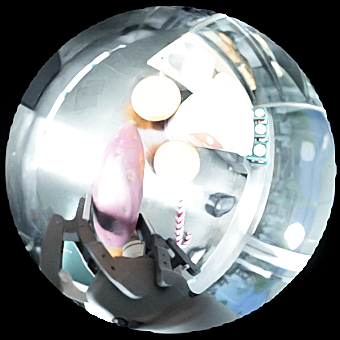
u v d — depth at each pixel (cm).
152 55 11.2
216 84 5.3
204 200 23.4
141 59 10.6
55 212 7.5
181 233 19.5
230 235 25.8
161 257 6.4
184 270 6.9
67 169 8.9
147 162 15.0
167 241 10.1
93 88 8.5
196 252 24.5
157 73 12.9
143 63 11.1
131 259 5.2
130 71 10.6
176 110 11.6
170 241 10.2
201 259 27.9
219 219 30.2
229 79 6.8
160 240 9.4
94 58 43.8
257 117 20.9
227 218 29.0
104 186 7.6
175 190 18.3
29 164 29.6
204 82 13.0
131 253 12.0
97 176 8.0
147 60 11.2
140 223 11.6
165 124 14.9
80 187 10.2
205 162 21.5
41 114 30.2
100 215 7.6
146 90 8.1
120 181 8.1
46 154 6.4
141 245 14.3
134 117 12.9
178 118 11.1
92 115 9.7
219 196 23.1
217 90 5.3
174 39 11.7
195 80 14.5
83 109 8.7
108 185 7.7
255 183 26.1
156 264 5.6
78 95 7.6
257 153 19.6
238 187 30.2
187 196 20.1
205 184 22.6
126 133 9.4
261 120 20.5
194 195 21.2
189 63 12.2
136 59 10.2
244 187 28.4
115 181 7.9
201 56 13.9
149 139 14.6
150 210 16.3
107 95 10.1
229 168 27.2
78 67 37.5
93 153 10.8
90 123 9.8
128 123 10.6
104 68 8.1
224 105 11.4
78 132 9.1
